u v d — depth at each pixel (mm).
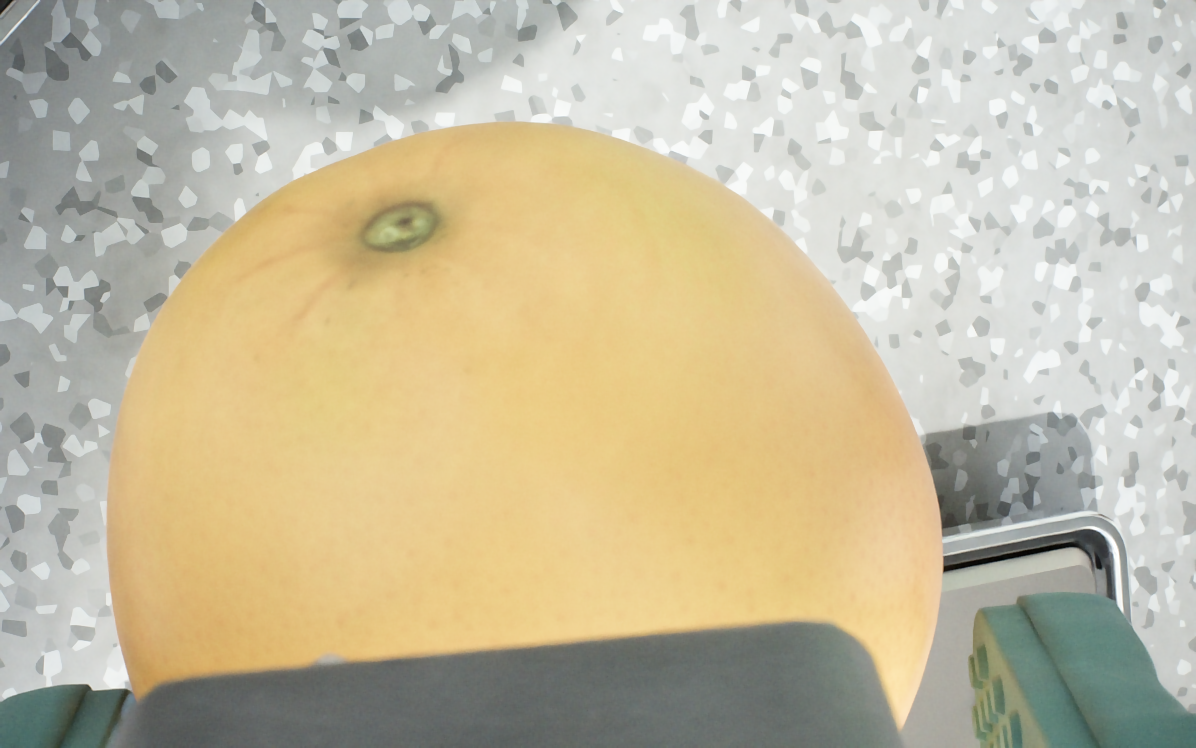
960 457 411
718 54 389
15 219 347
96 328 352
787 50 394
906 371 406
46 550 351
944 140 406
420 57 369
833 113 398
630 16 383
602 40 381
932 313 407
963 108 407
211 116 357
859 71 399
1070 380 419
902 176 404
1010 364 414
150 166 354
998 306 412
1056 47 414
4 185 346
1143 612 427
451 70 371
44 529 350
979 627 242
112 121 351
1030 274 414
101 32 350
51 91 348
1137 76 421
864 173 401
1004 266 412
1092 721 210
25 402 348
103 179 351
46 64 347
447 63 371
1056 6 414
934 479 409
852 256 401
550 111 378
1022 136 412
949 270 408
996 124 410
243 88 359
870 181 401
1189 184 426
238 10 358
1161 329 426
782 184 395
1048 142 414
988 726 240
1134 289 423
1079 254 418
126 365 354
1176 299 427
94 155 350
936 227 407
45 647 351
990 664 237
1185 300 427
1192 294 428
